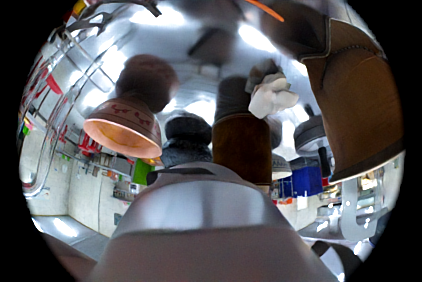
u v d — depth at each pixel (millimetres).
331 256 1036
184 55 85
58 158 1905
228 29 62
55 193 1438
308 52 62
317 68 58
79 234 1384
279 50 70
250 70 95
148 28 57
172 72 101
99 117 77
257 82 107
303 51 63
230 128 148
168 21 55
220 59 88
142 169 376
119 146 163
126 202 3148
